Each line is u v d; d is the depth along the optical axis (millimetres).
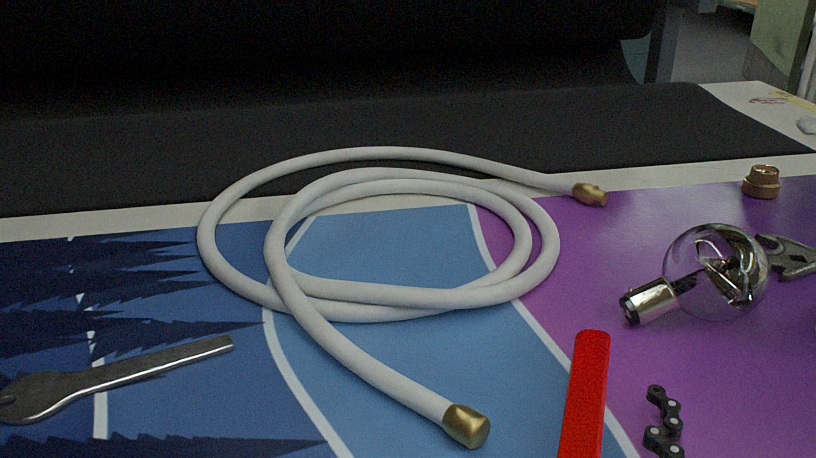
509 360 379
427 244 502
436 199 576
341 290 407
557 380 363
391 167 640
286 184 608
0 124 761
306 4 839
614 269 466
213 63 968
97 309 431
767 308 421
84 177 629
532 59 1027
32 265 482
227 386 363
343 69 987
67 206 572
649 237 507
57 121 764
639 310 393
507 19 898
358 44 901
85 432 333
